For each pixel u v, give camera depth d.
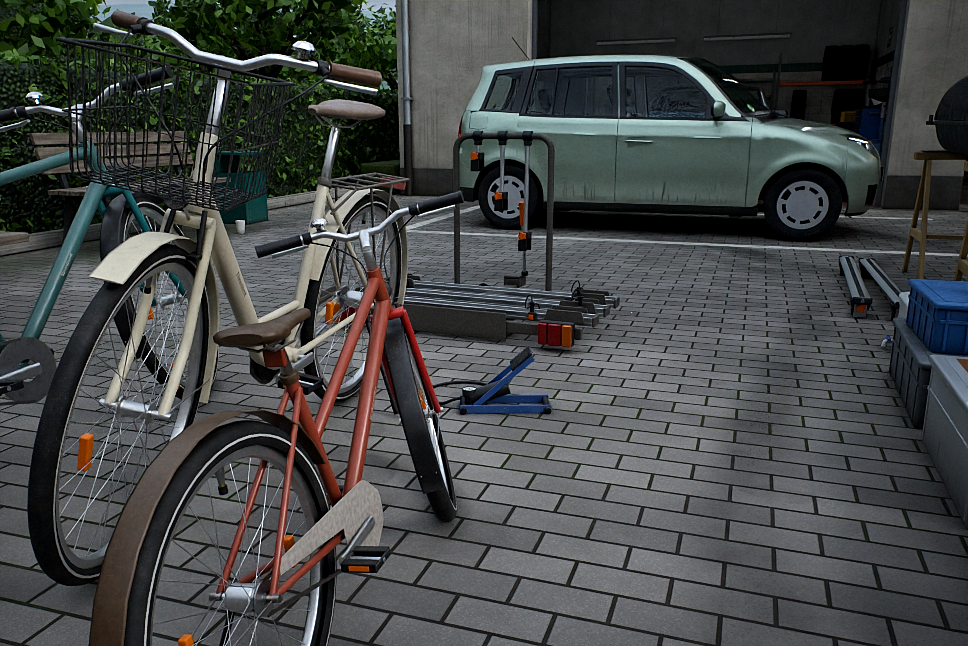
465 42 9.708
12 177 2.135
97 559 1.613
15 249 5.760
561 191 6.814
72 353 1.335
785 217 6.288
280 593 1.162
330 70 1.760
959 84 4.124
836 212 6.157
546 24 15.879
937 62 8.180
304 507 1.336
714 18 15.109
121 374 1.671
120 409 1.644
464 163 7.072
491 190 7.056
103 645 0.908
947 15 8.063
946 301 2.492
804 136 6.124
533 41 9.637
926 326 2.595
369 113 2.277
